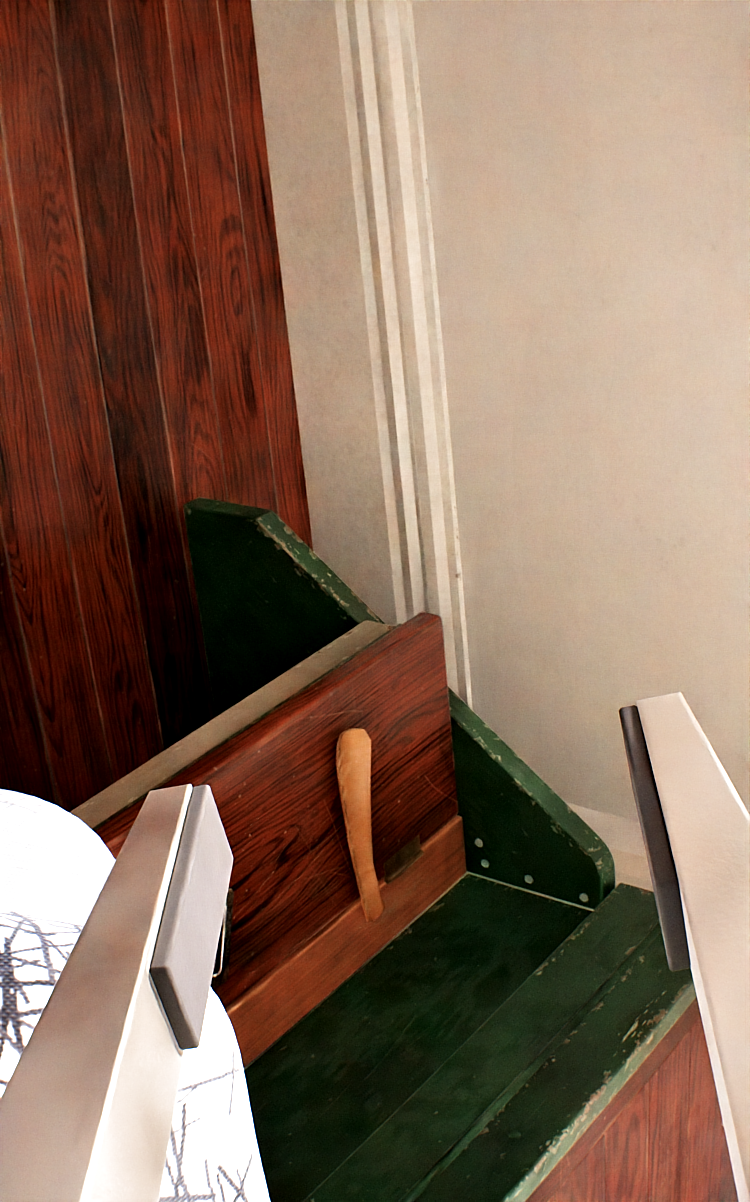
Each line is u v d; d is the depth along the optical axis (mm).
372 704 1225
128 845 159
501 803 1333
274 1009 1188
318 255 1449
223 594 1442
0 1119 122
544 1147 1032
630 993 1178
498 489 1457
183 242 1370
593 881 1304
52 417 1283
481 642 1541
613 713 1476
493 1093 1093
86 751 1382
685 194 1227
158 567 1419
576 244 1306
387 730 1248
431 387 1446
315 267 1457
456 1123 1067
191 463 1431
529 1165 1018
